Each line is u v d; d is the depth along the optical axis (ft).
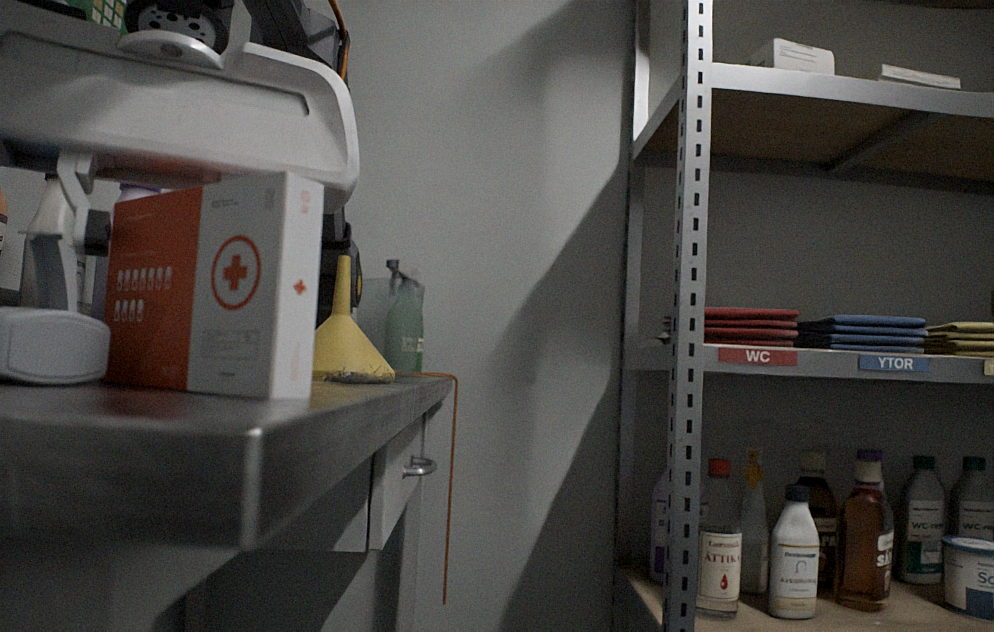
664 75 4.440
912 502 3.907
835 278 4.411
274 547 2.418
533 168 4.353
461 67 4.371
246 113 1.079
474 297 4.278
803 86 3.177
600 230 4.350
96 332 0.847
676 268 3.149
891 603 3.508
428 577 4.149
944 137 3.783
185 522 0.469
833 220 4.437
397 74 4.346
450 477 3.806
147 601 0.593
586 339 4.298
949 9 4.590
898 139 3.717
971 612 3.289
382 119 4.321
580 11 4.439
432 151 4.325
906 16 4.570
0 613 0.519
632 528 4.234
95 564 0.525
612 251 4.345
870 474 3.465
